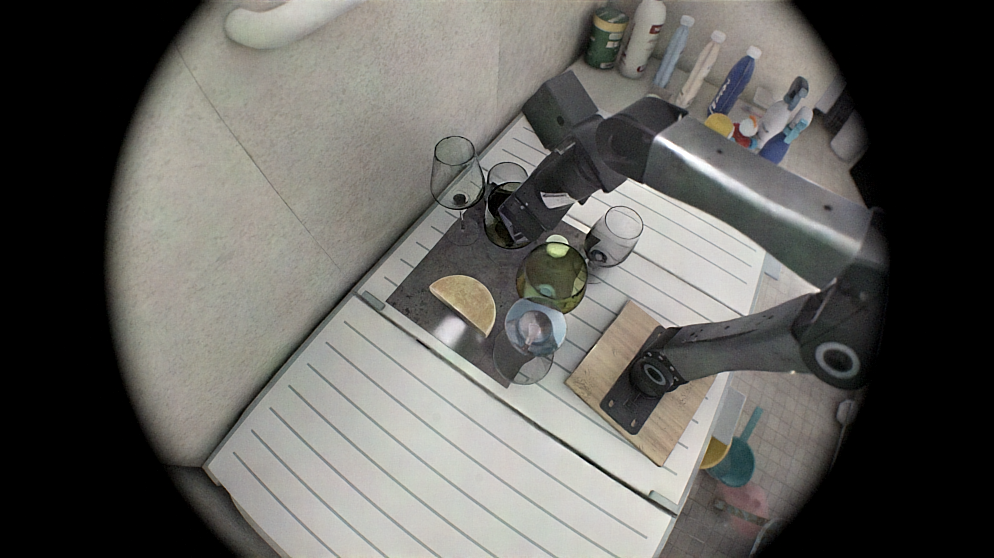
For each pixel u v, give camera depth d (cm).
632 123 28.5
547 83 35.1
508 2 59.0
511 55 70.7
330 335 60.6
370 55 41.2
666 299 66.0
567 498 50.2
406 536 47.0
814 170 163.7
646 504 49.8
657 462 51.5
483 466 52.0
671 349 42.7
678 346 41.6
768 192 23.1
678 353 41.4
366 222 59.5
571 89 35.9
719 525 92.2
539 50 80.3
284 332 55.2
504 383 57.8
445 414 55.4
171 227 30.6
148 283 30.7
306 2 25.3
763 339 29.2
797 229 21.4
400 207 66.2
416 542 46.7
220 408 49.4
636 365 55.8
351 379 57.3
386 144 53.3
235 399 51.8
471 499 49.7
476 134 76.8
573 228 72.5
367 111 46.2
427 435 53.8
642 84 99.1
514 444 53.6
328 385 56.6
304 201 45.1
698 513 94.2
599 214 74.6
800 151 169.7
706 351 36.9
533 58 80.0
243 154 33.9
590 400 55.8
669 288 67.1
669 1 91.4
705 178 25.5
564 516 49.0
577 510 49.4
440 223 72.2
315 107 38.7
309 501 48.3
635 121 29.4
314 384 56.6
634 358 58.2
